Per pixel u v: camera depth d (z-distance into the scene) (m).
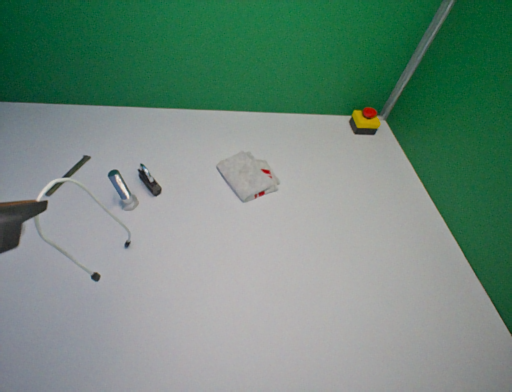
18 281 0.524
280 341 0.443
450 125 0.597
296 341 0.443
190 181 0.702
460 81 0.575
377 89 0.810
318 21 0.678
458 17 0.589
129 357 0.432
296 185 0.684
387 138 0.809
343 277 0.516
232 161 0.717
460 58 0.578
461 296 0.487
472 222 0.528
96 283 0.518
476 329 0.449
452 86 0.596
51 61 0.852
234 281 0.515
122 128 0.876
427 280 0.508
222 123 0.883
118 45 0.786
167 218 0.621
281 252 0.555
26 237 0.594
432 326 0.454
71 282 0.521
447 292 0.492
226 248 0.564
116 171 0.558
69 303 0.493
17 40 0.807
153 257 0.554
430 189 0.649
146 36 0.756
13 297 0.503
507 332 0.445
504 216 0.465
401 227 0.591
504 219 0.464
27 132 0.872
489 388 0.395
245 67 0.799
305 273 0.523
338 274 0.520
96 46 0.796
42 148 0.812
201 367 0.421
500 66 0.486
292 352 0.432
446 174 0.601
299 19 0.679
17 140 0.843
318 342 0.441
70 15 0.732
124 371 0.420
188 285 0.512
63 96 0.961
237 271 0.529
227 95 0.884
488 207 0.495
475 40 0.542
